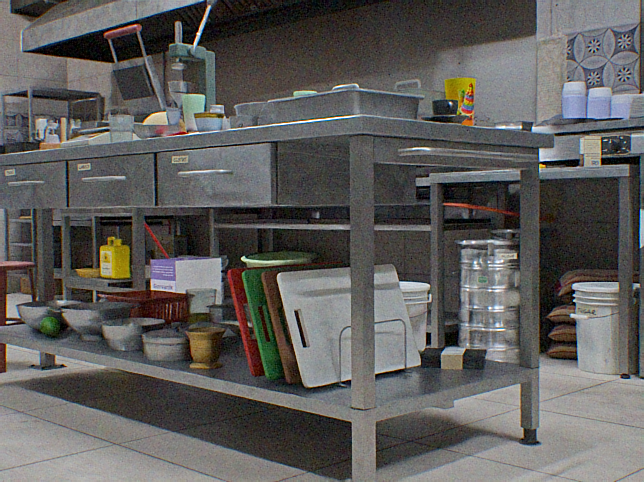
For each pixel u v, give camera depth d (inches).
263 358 89.67
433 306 160.73
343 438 101.47
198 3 199.76
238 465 91.18
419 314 143.05
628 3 157.27
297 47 220.26
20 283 291.44
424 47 191.82
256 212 228.44
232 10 230.98
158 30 255.09
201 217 251.04
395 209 199.46
